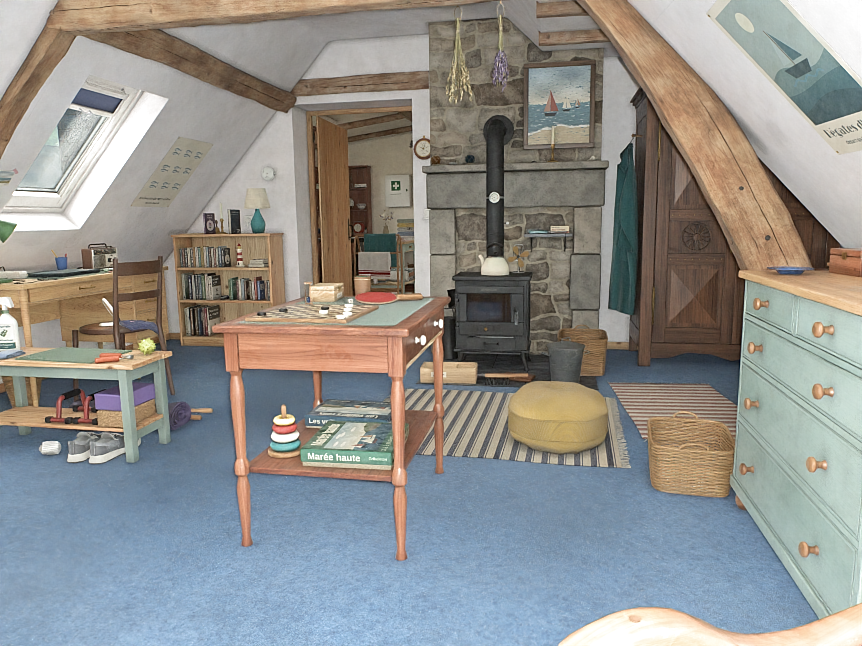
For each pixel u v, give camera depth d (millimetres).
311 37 4933
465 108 4800
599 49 4562
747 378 2190
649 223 4404
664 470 2443
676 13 2155
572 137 4672
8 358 2937
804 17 1543
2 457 2931
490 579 1887
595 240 4744
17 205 3930
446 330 4821
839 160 1999
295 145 5448
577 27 4065
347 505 2395
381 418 2402
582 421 2810
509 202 4813
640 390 3899
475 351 4428
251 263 5368
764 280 1970
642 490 2486
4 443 3121
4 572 1950
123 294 3618
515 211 4850
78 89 3376
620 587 1833
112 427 2873
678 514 2279
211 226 5442
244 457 2060
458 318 4469
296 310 2180
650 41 2445
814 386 1535
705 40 2132
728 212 2492
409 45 5095
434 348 2602
